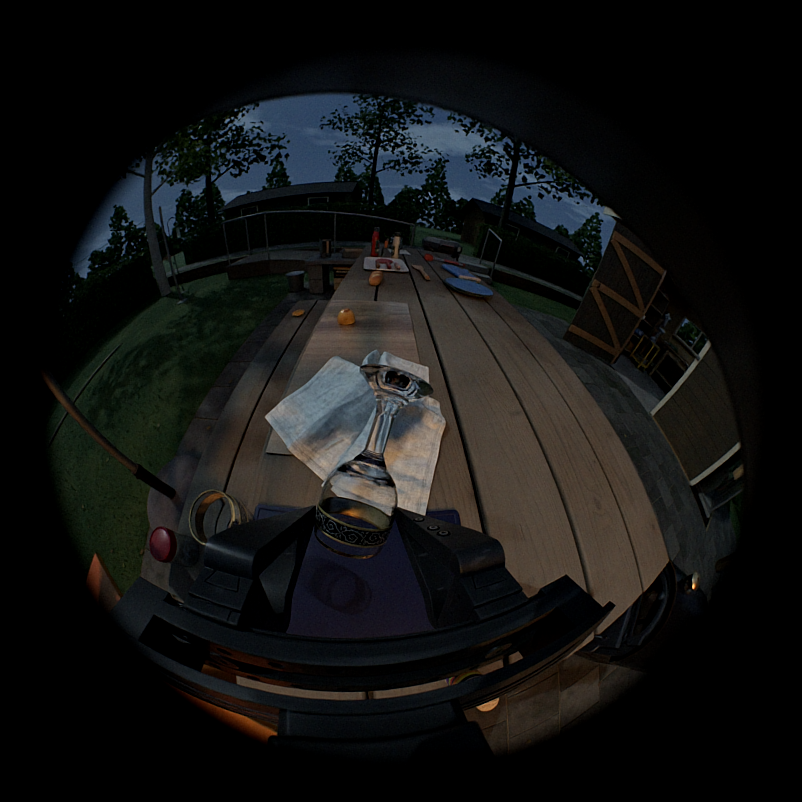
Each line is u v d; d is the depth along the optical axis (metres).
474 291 0.814
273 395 0.690
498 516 0.235
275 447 0.254
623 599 0.131
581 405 0.418
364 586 0.166
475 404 0.365
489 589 0.050
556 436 0.339
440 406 0.350
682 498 0.951
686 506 0.878
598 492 0.263
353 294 0.640
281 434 0.268
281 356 0.851
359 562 0.182
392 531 0.210
